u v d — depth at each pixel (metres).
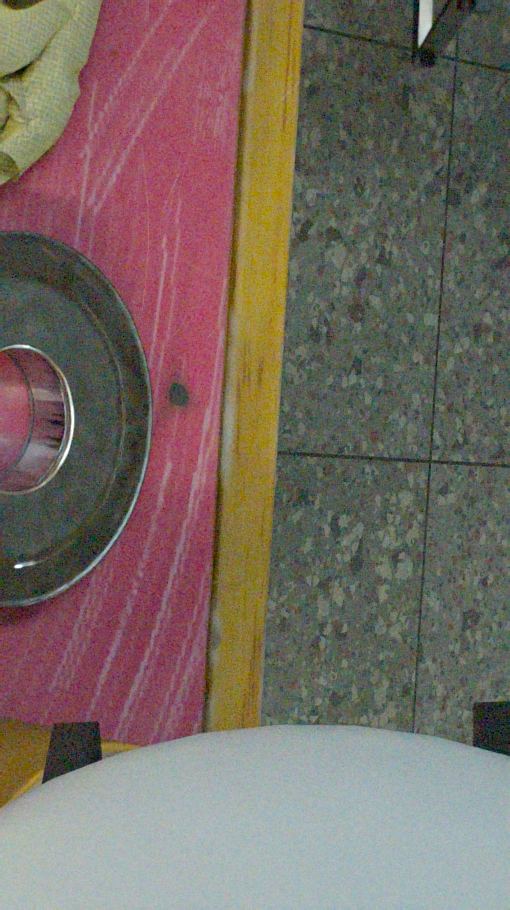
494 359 1.580
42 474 0.380
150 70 0.409
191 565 0.424
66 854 0.114
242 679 0.459
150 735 0.421
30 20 0.366
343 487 1.497
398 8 1.496
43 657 0.404
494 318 1.577
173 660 0.423
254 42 0.449
